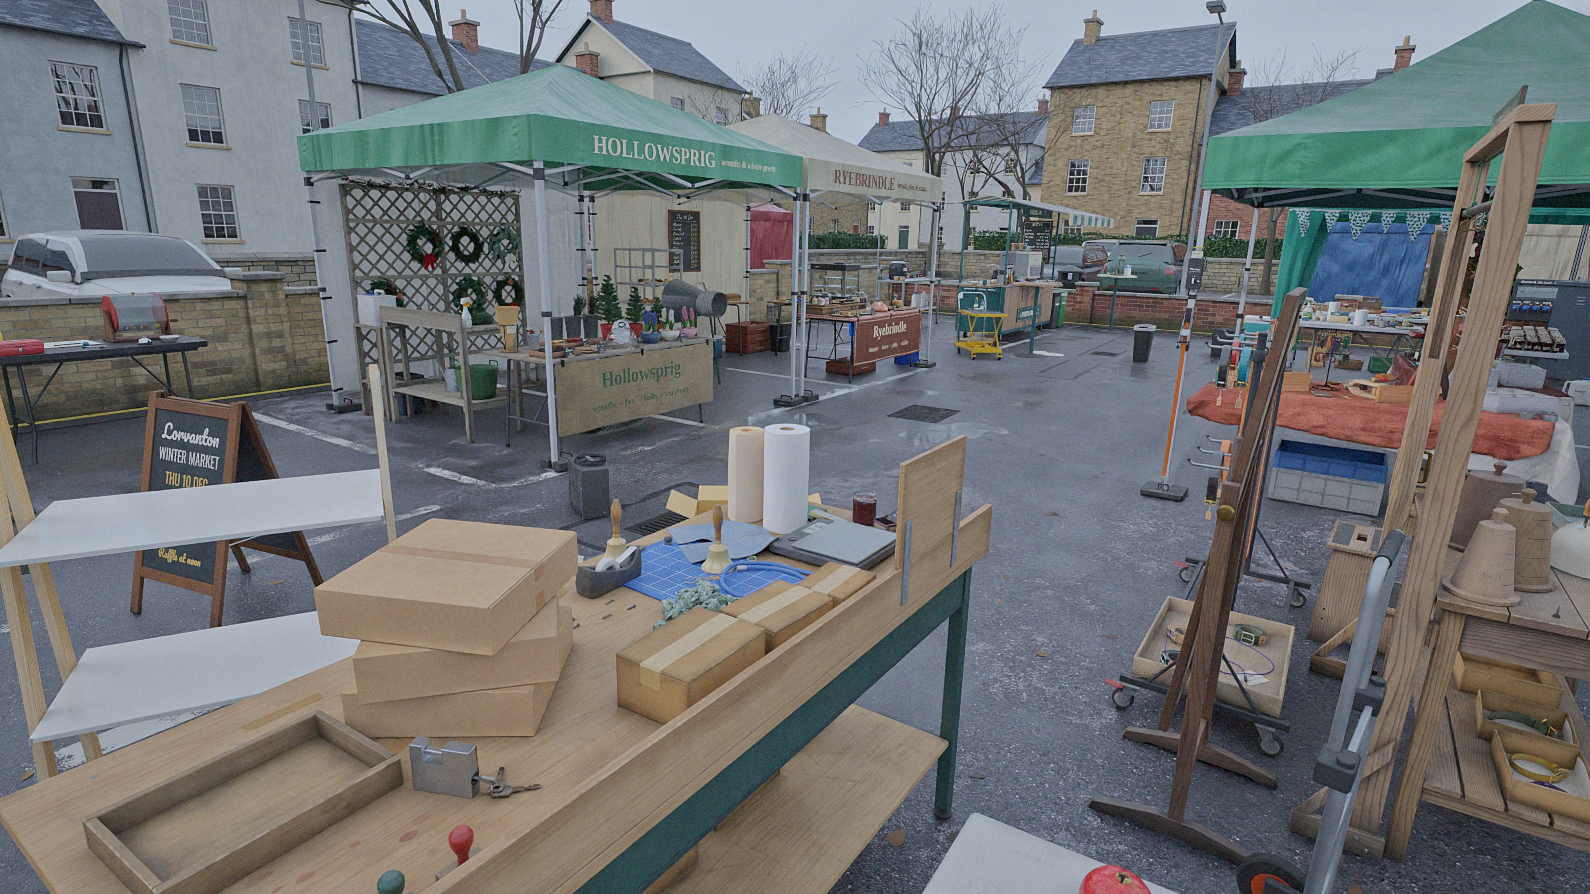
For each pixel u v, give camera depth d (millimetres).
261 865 1017
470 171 7947
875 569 1967
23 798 1129
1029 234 14668
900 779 2099
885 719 2358
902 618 1748
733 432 2226
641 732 1308
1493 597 1992
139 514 1958
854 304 9680
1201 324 14774
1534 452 4318
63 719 1839
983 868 1173
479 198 8077
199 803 1117
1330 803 1477
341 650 2163
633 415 6287
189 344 6072
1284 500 5287
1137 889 1043
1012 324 13128
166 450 3381
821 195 10899
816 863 1812
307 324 8070
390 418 6886
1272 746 2633
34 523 1886
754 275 13953
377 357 7478
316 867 1019
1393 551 1477
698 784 1209
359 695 1218
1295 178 4623
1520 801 2055
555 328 8598
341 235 7052
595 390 5917
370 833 1078
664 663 1326
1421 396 2777
